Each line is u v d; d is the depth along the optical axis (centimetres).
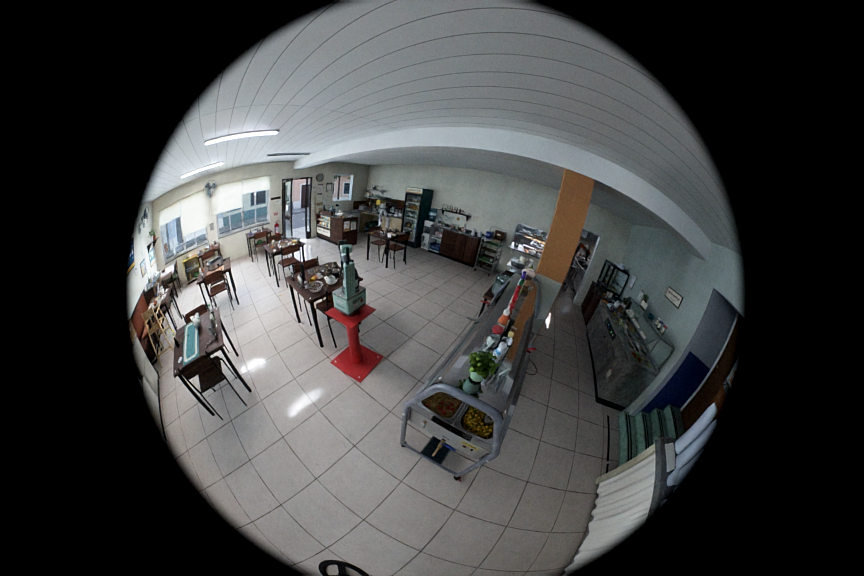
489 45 32.6
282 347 196.9
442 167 531.1
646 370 132.3
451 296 391.6
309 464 95.6
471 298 398.3
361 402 169.2
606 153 99.6
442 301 369.1
